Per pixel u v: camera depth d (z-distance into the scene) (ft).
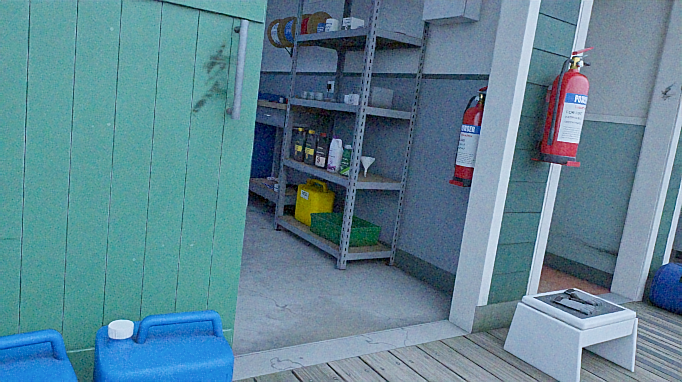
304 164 10.947
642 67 10.126
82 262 4.155
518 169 7.237
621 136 10.437
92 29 3.872
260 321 6.898
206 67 4.392
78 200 4.049
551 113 7.007
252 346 6.175
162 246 4.487
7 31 3.591
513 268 7.616
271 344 6.287
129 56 4.047
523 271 7.791
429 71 9.517
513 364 6.587
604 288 10.564
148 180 4.312
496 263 7.379
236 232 4.847
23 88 3.707
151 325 3.632
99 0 3.860
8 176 3.762
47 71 3.767
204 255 4.716
